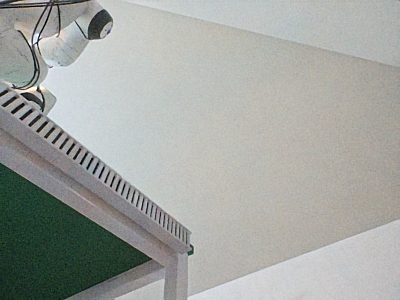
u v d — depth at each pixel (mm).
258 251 1484
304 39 1315
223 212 1554
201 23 1547
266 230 1460
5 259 568
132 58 1750
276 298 1327
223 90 1515
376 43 1157
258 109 1443
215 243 1584
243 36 1454
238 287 1500
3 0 589
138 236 468
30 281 631
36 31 666
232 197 1527
